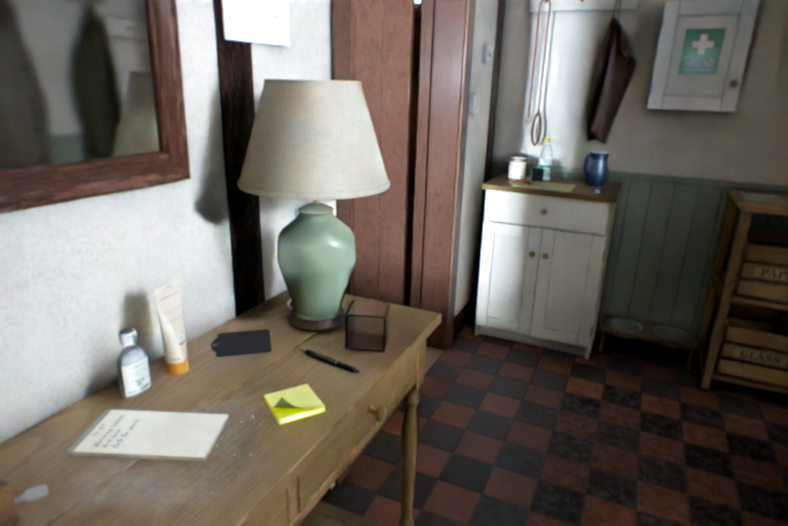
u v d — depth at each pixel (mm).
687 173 2677
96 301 890
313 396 886
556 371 2630
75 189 805
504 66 2901
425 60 2405
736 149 2562
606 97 2707
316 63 1353
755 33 2410
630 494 1842
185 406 867
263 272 1290
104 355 921
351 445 970
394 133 2565
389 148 2606
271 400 872
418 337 1130
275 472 727
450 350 2808
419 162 2568
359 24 2545
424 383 2491
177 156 977
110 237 895
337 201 1529
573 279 2659
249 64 1126
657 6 2536
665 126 2660
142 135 912
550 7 2677
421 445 2062
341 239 1086
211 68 1038
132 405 866
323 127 956
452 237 2609
